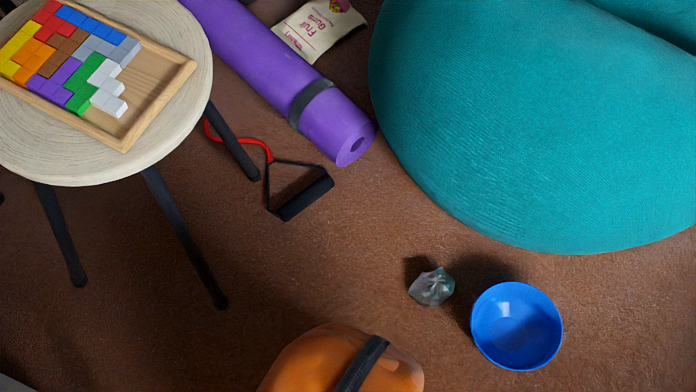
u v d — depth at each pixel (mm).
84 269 1204
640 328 1168
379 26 1131
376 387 700
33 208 1257
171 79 813
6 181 1281
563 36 882
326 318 1170
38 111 806
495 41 911
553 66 883
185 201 1267
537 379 1127
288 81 1261
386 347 772
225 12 1329
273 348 1145
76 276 1159
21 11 874
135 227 1242
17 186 1277
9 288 1187
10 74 808
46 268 1204
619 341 1157
